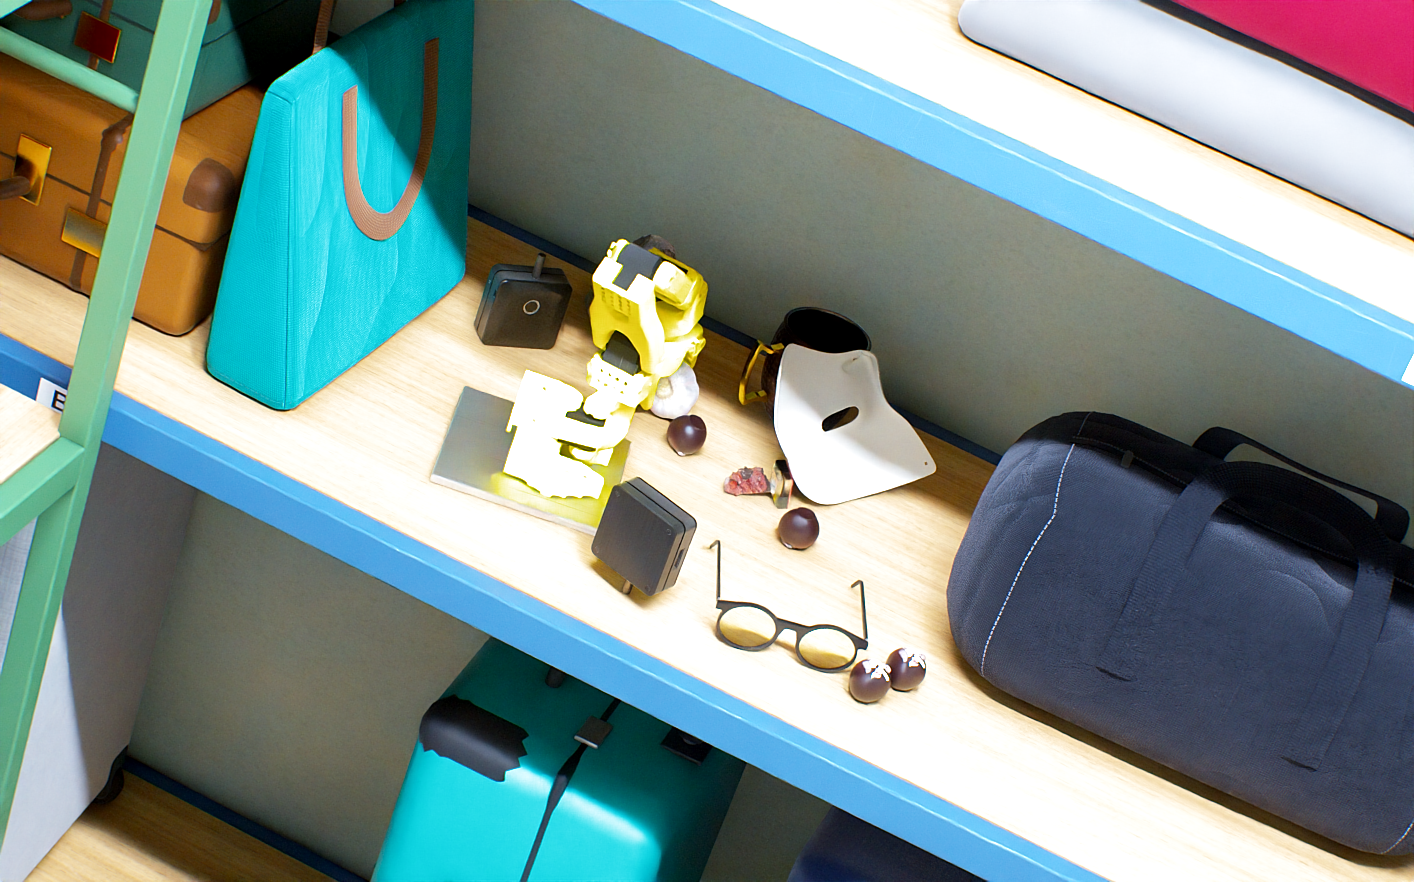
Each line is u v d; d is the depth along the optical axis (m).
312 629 3.595
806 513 2.928
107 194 2.868
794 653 2.807
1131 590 2.722
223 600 3.623
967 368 3.183
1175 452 2.825
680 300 2.866
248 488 2.790
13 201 2.906
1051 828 2.709
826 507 3.017
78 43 2.855
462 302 3.124
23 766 3.272
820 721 2.736
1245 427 3.105
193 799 3.722
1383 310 2.388
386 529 2.778
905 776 2.708
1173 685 2.730
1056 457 2.774
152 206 2.636
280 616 3.604
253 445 2.820
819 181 3.157
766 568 2.903
